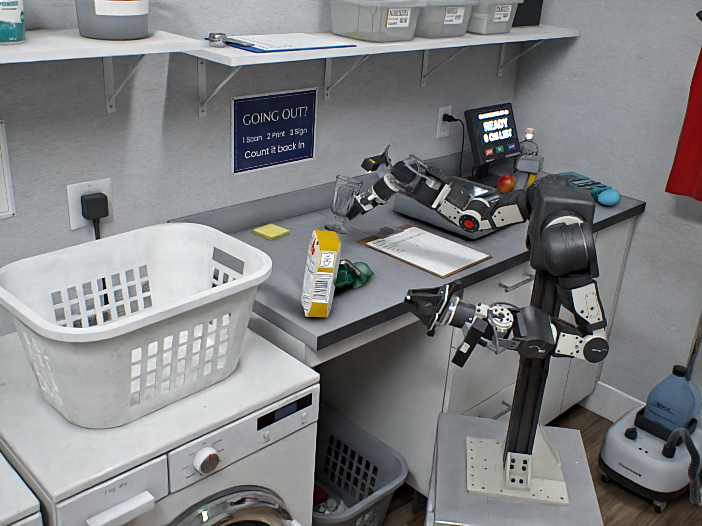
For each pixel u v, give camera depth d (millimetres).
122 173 1902
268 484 1653
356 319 1760
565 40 2784
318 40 2000
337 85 2316
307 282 1700
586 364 2879
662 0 2500
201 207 2109
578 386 2897
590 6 2684
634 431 2561
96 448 1372
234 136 2102
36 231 1793
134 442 1395
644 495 2493
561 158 2915
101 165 1854
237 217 2187
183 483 1461
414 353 2283
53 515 1281
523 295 2335
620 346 2928
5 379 1553
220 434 1487
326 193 2412
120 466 1339
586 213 1619
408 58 2500
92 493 1311
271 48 1823
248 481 1602
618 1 2607
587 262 1511
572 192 1661
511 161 3084
